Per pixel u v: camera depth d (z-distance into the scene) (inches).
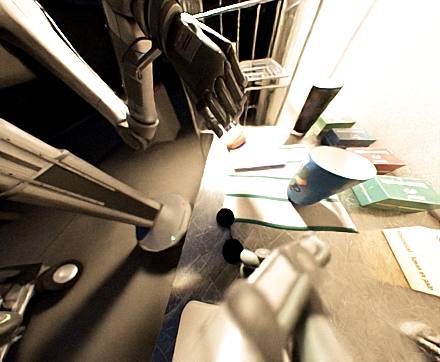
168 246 29.88
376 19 11.25
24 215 57.64
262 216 8.85
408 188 6.95
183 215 34.55
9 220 56.99
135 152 79.46
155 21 5.05
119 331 27.94
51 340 28.32
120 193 22.97
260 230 8.30
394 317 5.10
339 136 10.78
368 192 7.93
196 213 9.80
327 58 17.94
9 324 4.93
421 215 7.37
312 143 13.14
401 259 6.08
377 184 7.45
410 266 5.71
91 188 17.97
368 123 11.63
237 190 10.60
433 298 5.24
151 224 32.96
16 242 48.14
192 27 5.28
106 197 20.33
